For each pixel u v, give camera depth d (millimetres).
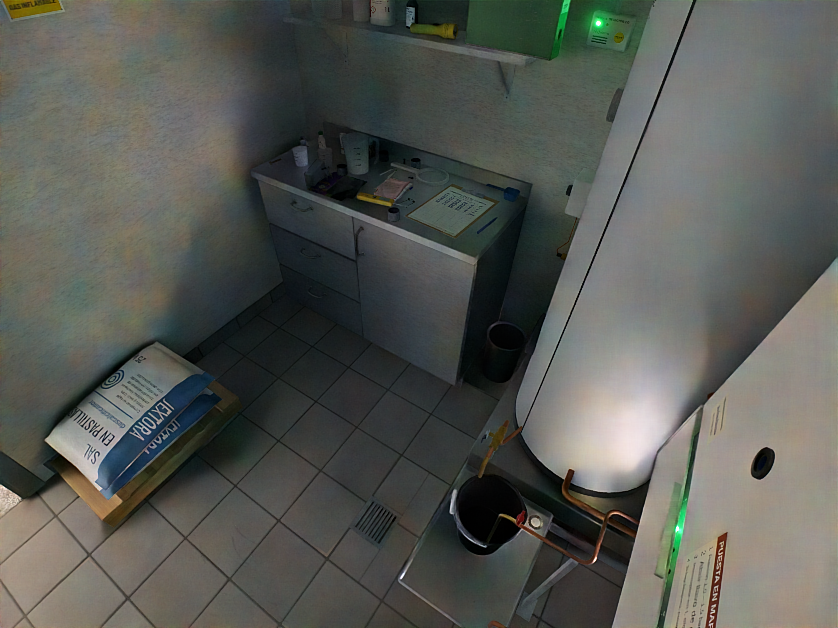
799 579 281
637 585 559
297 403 1995
